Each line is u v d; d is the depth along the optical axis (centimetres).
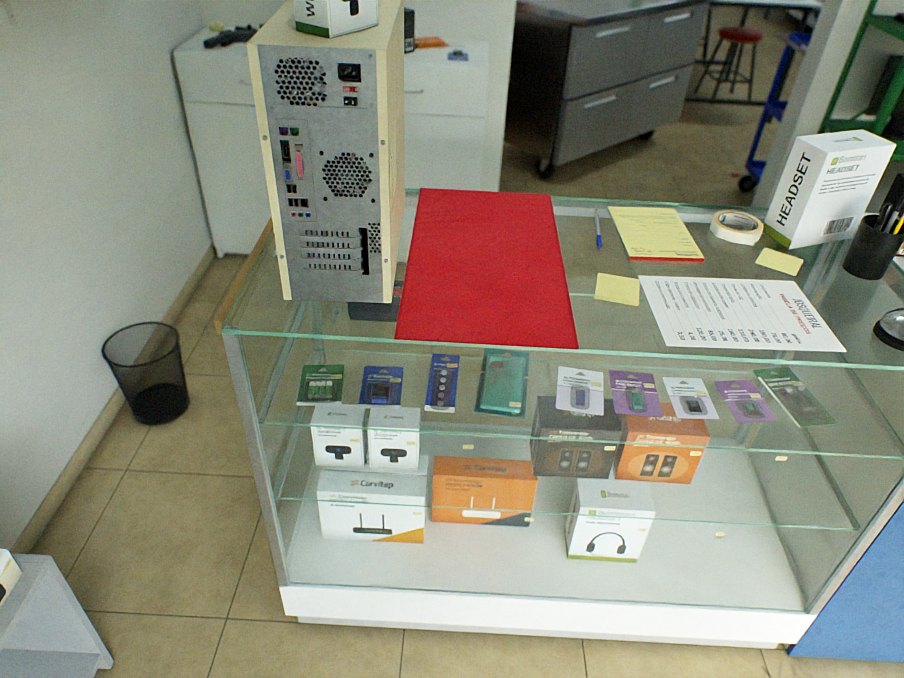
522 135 366.0
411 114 251.5
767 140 444.7
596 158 407.2
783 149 299.0
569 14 312.8
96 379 204.8
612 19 319.4
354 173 94.7
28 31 164.5
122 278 217.3
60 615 137.7
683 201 363.8
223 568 174.3
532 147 364.0
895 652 159.1
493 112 289.8
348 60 85.1
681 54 385.9
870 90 278.3
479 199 143.2
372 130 90.7
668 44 371.3
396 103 105.6
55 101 176.9
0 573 117.4
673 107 409.6
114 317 213.6
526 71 346.0
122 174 213.7
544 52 332.6
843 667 160.3
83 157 191.3
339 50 84.2
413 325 106.0
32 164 168.8
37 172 171.0
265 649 157.8
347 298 108.4
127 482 195.3
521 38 339.9
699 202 363.7
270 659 155.9
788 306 115.0
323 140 91.6
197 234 277.4
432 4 263.5
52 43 174.3
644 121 394.0
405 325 105.9
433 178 267.5
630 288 116.1
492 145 299.2
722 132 453.3
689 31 379.7
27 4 163.6
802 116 286.1
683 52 386.3
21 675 143.3
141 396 222.7
